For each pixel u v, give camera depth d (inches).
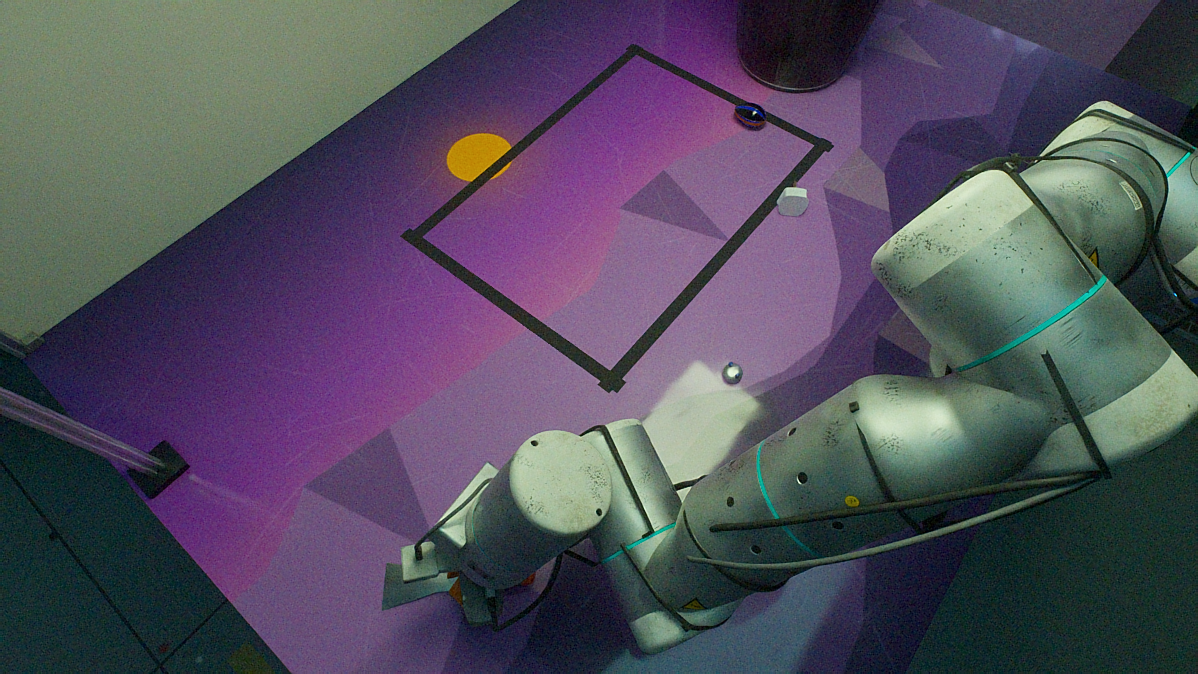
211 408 36.17
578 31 52.93
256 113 41.69
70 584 63.20
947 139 46.40
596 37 52.52
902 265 15.12
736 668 29.47
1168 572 63.06
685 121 47.52
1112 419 13.18
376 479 34.05
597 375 37.03
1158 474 67.99
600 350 37.87
